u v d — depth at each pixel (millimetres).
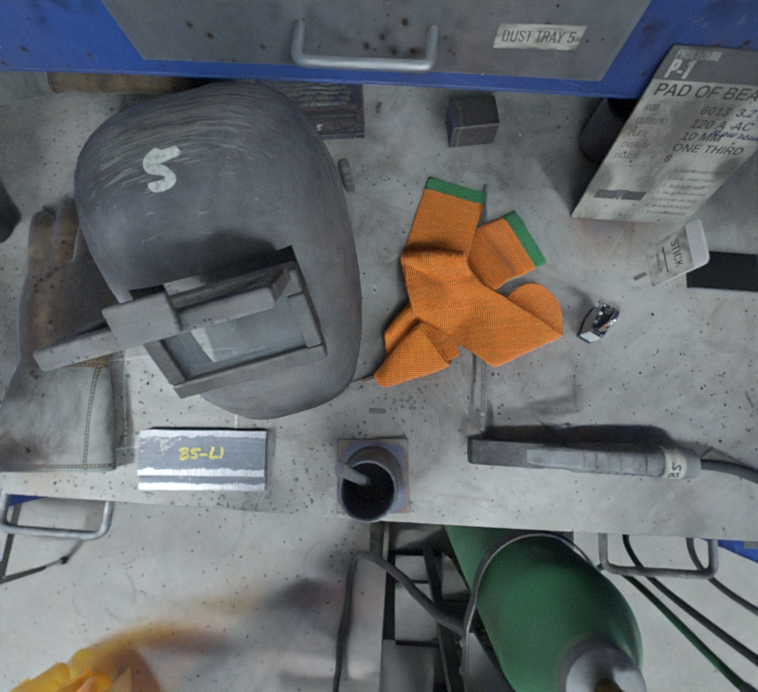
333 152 532
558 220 516
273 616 1267
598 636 416
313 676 1238
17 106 545
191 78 524
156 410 477
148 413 477
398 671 706
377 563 979
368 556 1039
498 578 534
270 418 446
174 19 327
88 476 465
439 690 671
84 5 321
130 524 1312
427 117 541
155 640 1255
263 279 235
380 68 317
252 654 1249
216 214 280
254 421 475
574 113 541
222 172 277
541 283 502
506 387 481
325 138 532
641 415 475
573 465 414
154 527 1311
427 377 483
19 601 1273
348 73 377
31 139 537
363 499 448
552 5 298
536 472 465
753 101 362
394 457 461
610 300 498
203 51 357
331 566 1291
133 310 193
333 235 348
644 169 439
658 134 399
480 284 482
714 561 454
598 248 510
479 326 478
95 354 205
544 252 509
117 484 463
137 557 1296
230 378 333
